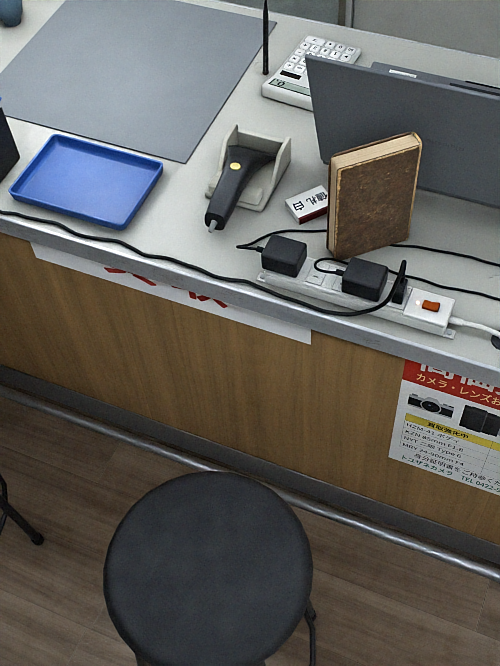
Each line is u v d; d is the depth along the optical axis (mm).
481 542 1800
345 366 1476
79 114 1387
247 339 1538
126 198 1268
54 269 1623
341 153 1051
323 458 1798
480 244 1186
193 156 1320
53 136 1337
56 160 1324
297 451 1822
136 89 1416
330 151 1238
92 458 2053
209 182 1245
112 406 2031
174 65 1447
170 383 1811
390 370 1429
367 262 1104
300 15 3032
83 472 2033
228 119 1365
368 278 1088
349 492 1871
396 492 1785
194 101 1390
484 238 1192
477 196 1201
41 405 1900
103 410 2073
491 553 1822
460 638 1765
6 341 1990
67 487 2012
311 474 1886
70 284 1645
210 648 1181
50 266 1620
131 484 2008
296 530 1275
